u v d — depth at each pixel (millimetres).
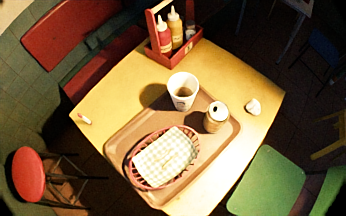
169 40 603
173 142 555
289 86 1420
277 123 1290
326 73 1450
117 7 1065
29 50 722
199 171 511
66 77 1120
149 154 544
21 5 537
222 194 481
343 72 1123
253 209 673
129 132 583
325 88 1373
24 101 906
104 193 1163
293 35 1132
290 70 1493
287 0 910
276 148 1205
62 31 846
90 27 1003
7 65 661
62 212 1076
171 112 604
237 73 654
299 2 897
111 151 556
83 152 1309
